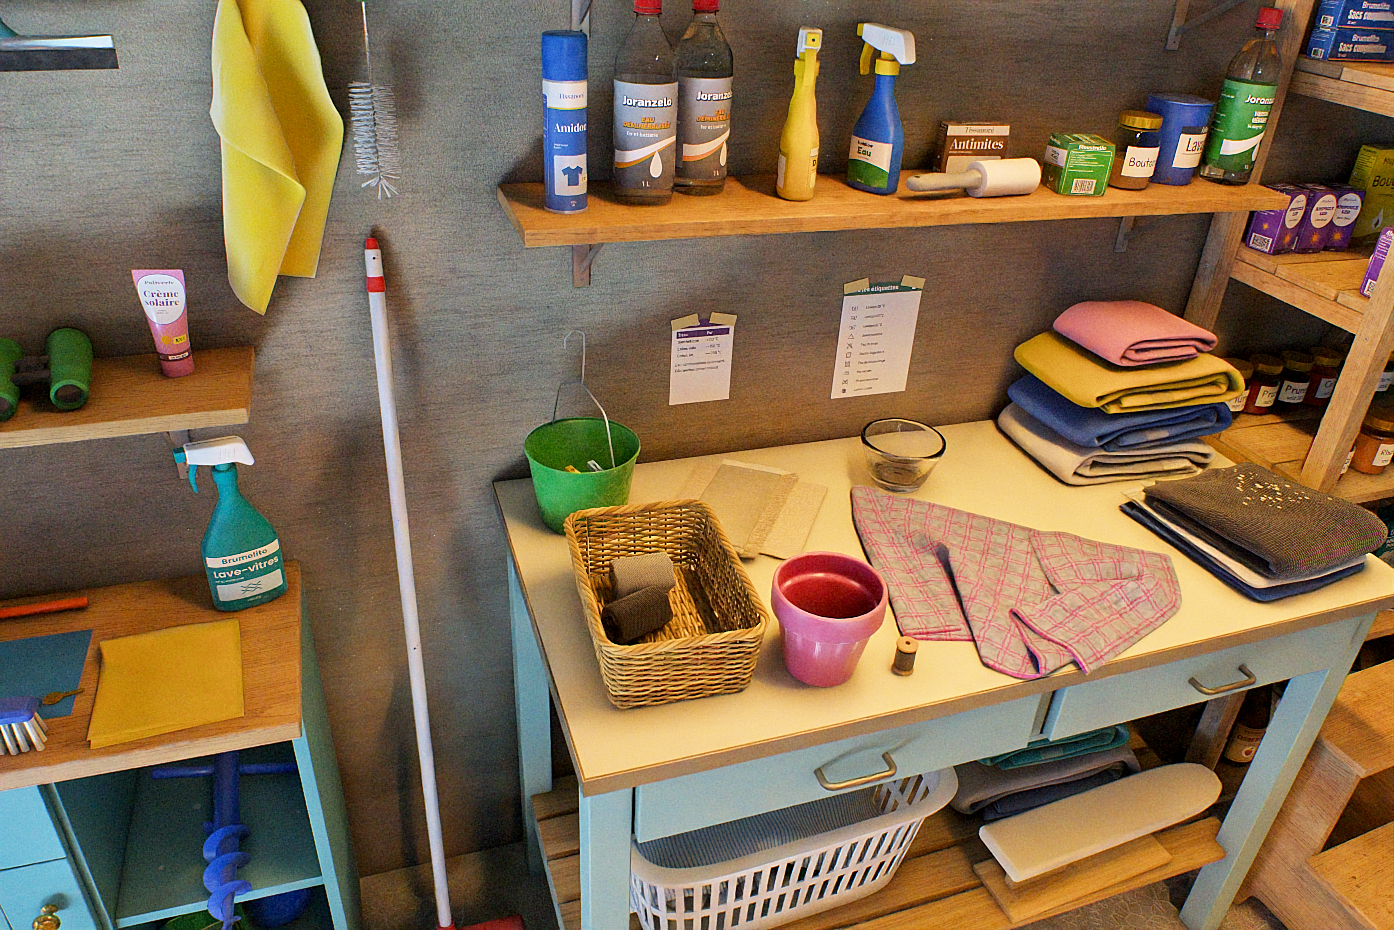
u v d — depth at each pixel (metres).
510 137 1.362
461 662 1.776
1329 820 1.767
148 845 1.513
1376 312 1.546
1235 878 1.844
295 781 1.640
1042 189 1.520
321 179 1.306
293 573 1.537
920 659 1.287
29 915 1.306
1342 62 1.648
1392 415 1.773
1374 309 1.548
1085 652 1.291
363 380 1.463
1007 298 1.775
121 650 1.340
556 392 1.576
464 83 1.309
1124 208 1.485
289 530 1.542
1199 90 1.690
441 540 1.640
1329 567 1.456
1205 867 1.882
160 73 1.189
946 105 1.551
